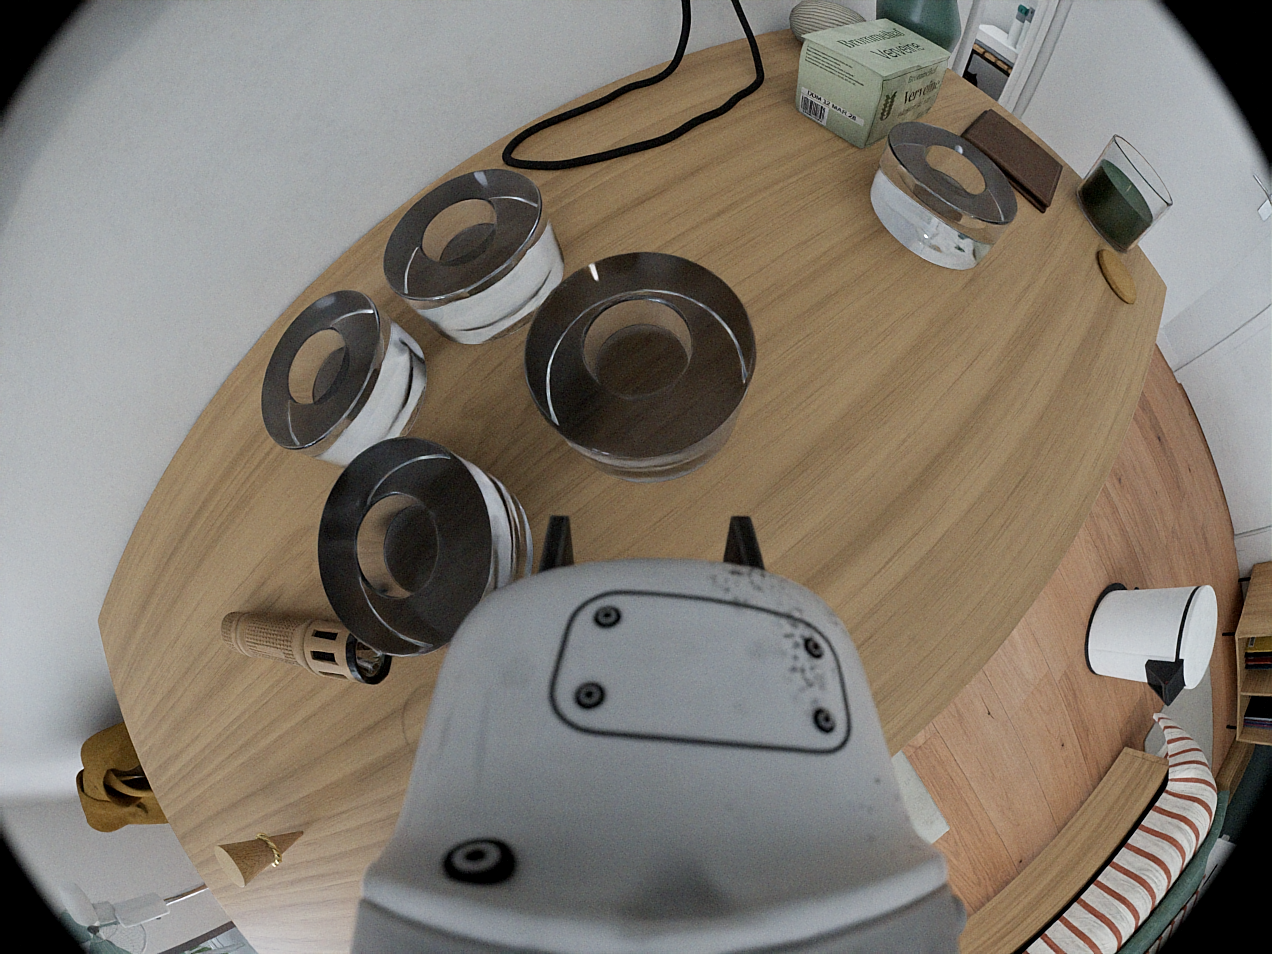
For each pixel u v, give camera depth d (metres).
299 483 0.241
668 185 0.247
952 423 0.194
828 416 0.205
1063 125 0.630
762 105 0.258
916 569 0.183
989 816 0.702
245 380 0.272
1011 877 0.599
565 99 0.285
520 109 0.273
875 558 0.188
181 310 0.205
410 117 0.226
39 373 0.110
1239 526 0.520
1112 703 0.671
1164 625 0.447
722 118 0.258
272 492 0.244
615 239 0.243
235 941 0.788
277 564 0.232
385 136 0.227
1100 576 0.786
